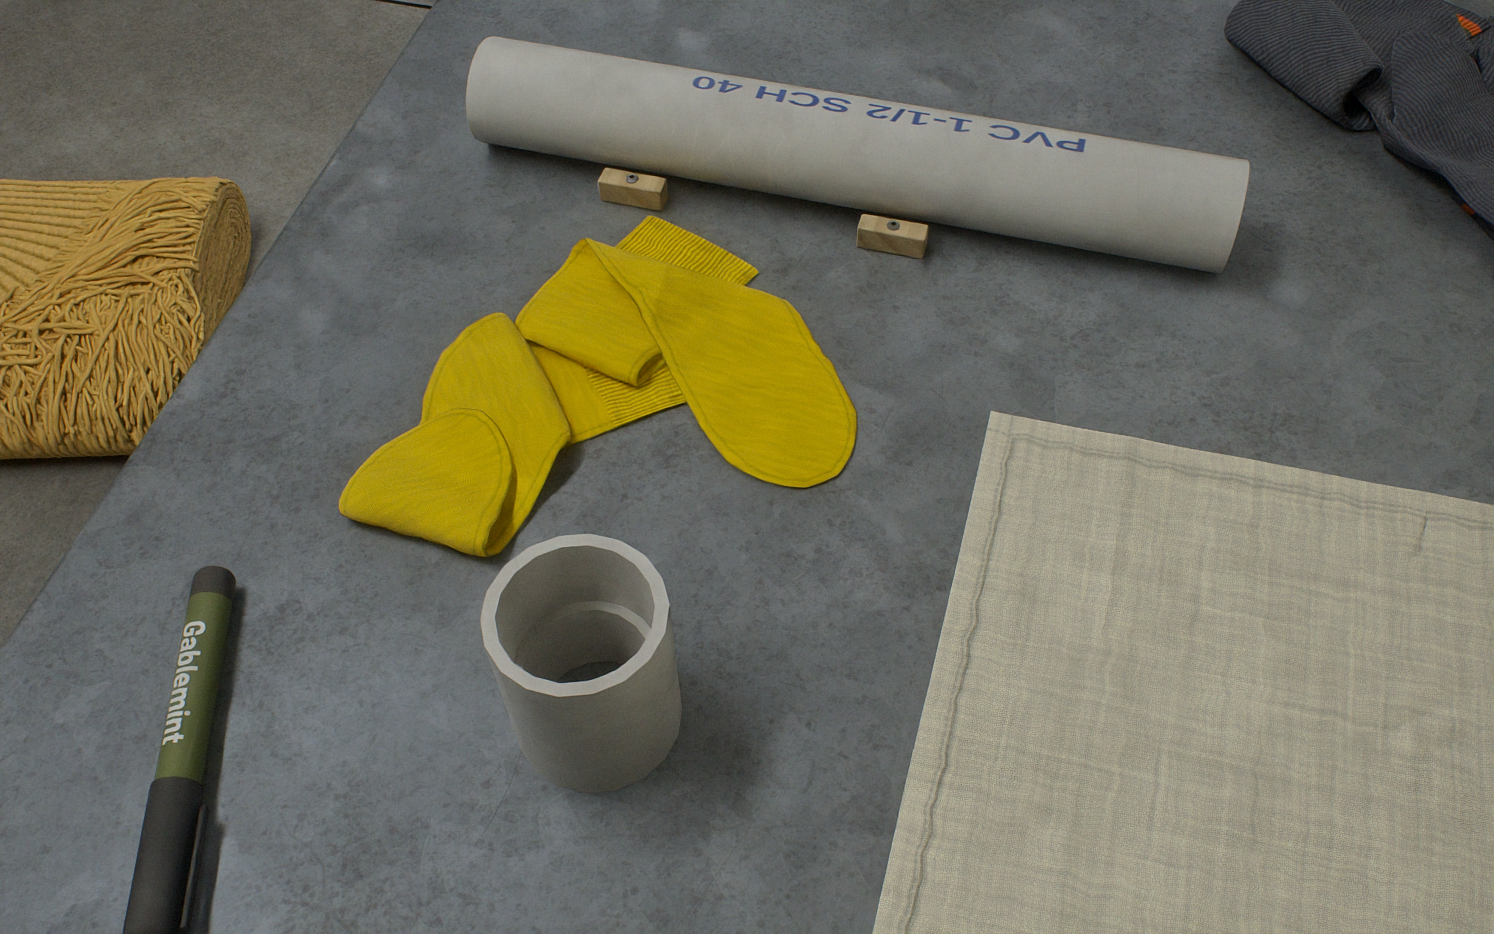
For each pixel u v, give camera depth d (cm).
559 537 44.3
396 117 67.3
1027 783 46.3
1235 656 49.0
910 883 44.3
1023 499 53.2
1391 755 46.8
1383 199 62.8
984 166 58.5
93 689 49.2
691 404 56.1
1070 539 52.1
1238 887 44.2
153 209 172.2
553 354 57.8
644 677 42.1
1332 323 58.4
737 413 55.8
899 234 60.3
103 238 170.8
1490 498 53.0
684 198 63.6
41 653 50.1
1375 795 45.8
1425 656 48.8
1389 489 53.2
